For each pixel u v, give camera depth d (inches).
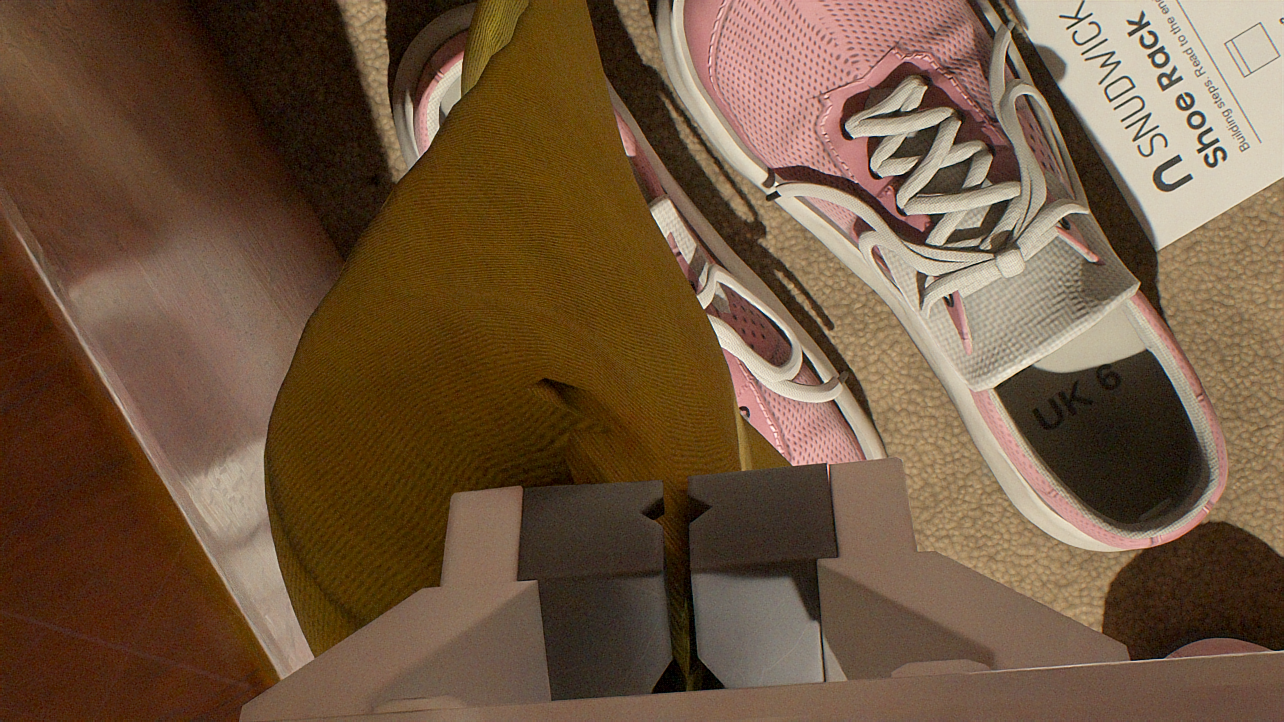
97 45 33.10
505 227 10.59
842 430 46.05
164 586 17.81
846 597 8.28
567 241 10.57
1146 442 46.04
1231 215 46.86
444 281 10.05
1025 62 46.76
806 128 44.90
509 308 9.63
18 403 17.73
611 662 8.57
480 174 11.05
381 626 8.29
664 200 43.65
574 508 8.83
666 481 8.98
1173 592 47.49
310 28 47.17
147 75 36.03
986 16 45.74
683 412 9.47
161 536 17.80
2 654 17.89
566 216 10.82
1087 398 46.06
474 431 9.22
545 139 11.57
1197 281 46.99
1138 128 46.76
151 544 17.79
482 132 11.41
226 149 39.92
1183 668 6.99
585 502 8.85
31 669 17.89
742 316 44.96
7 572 17.84
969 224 43.73
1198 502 43.67
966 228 43.74
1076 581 47.54
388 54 47.16
